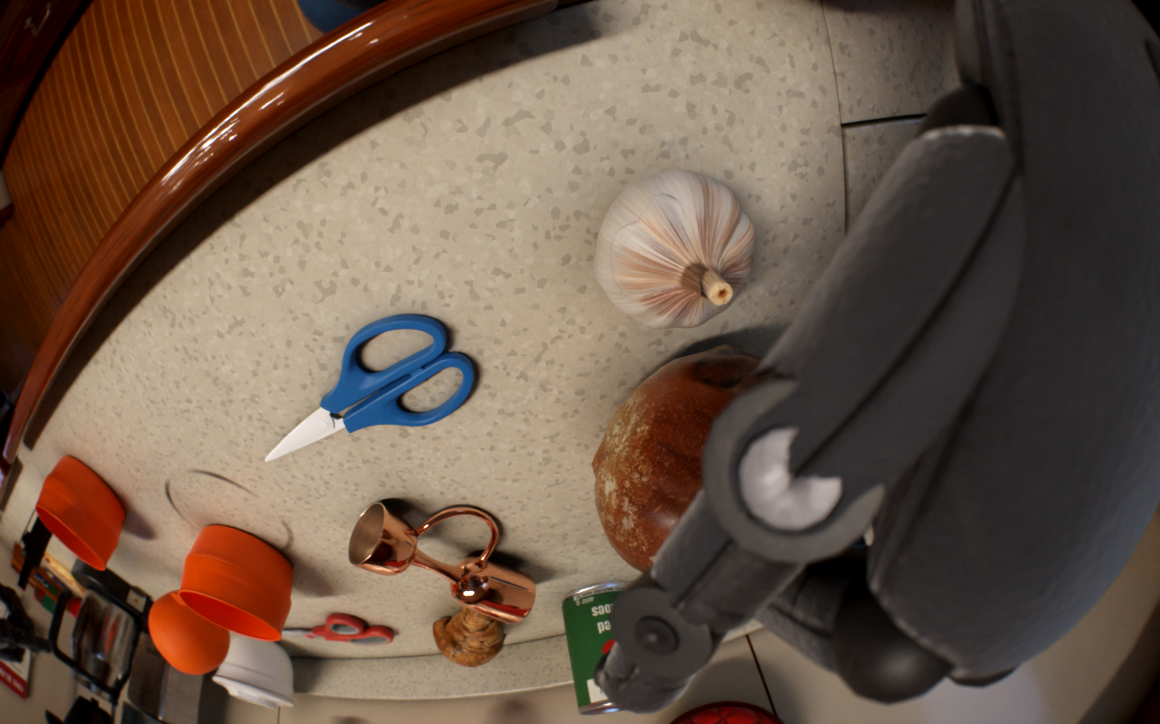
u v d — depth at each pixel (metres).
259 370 0.162
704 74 0.122
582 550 0.290
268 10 0.569
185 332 0.142
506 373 0.186
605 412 0.209
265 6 0.559
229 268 0.132
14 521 0.209
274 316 0.149
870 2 0.101
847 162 0.148
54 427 0.146
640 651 0.057
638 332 0.184
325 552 0.256
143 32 0.434
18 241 0.513
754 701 0.297
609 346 0.186
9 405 0.813
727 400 0.136
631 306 0.138
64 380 0.131
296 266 0.140
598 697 0.252
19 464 0.152
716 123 0.134
